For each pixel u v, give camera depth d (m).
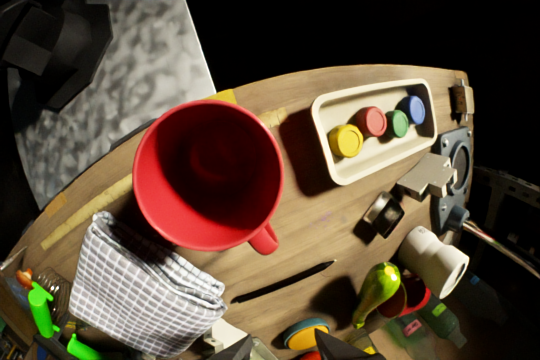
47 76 0.098
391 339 0.378
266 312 0.275
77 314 0.128
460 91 0.174
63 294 0.192
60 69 0.110
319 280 0.269
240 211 0.141
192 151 0.166
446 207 0.254
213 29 0.643
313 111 0.153
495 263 0.340
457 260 0.181
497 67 0.323
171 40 0.181
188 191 0.166
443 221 0.276
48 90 0.132
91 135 0.204
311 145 0.191
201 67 0.212
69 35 0.082
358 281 0.293
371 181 0.223
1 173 0.456
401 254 0.281
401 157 0.189
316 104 0.151
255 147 0.168
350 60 0.822
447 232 0.321
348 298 0.307
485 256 0.332
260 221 0.108
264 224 0.105
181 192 0.151
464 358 0.210
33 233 0.143
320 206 0.221
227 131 0.166
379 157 0.196
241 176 0.185
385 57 0.828
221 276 0.232
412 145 0.193
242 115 0.086
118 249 0.141
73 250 0.173
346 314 0.330
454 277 0.202
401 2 0.400
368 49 0.798
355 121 0.186
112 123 0.209
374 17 0.616
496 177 0.226
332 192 0.217
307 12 0.665
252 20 0.657
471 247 0.458
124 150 0.152
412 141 0.201
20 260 0.144
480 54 0.382
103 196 0.162
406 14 0.435
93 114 0.192
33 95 0.122
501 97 0.406
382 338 0.394
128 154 0.155
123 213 0.176
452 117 0.210
